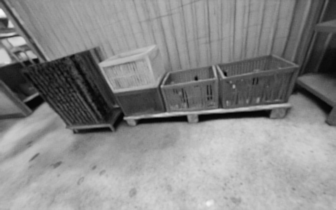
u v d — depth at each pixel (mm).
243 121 951
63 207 745
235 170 684
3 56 2139
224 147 812
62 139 1348
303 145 706
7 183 1014
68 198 784
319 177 575
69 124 1283
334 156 627
